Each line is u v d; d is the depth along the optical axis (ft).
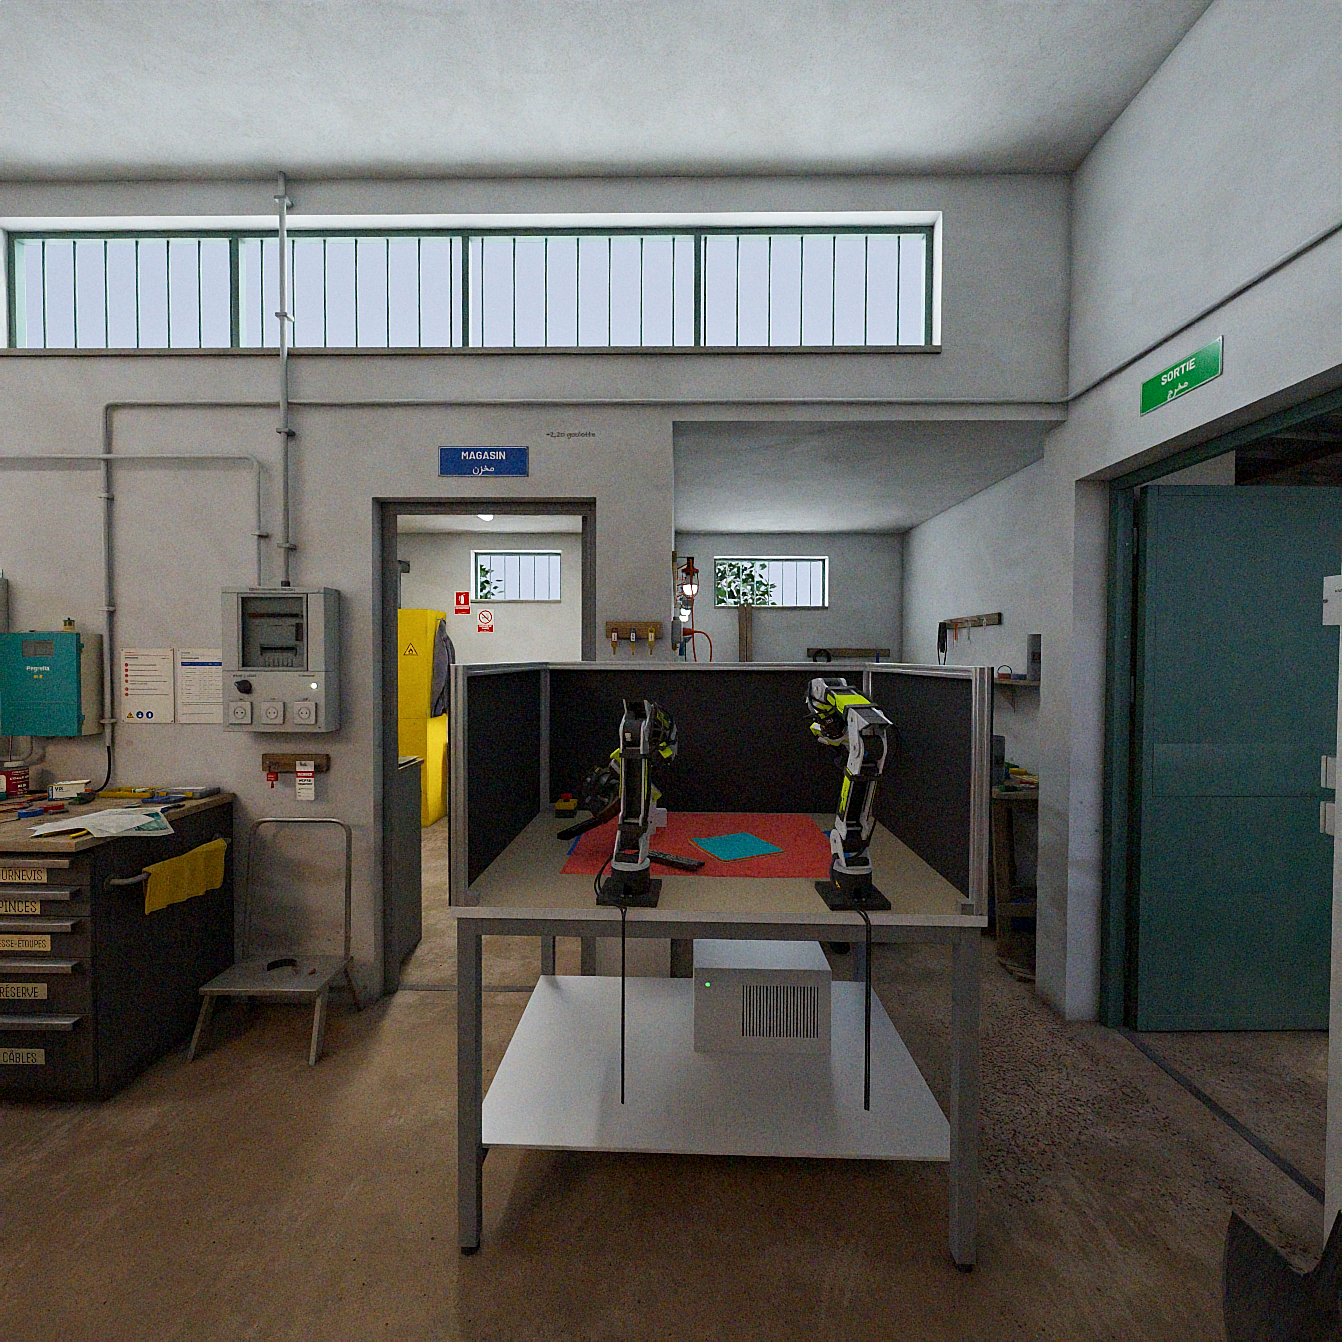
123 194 7.951
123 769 8.107
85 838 6.046
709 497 13.588
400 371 7.945
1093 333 7.355
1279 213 5.087
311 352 7.898
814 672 7.416
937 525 15.181
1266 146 5.202
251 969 7.481
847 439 9.935
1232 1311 4.013
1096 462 7.292
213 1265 4.639
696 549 17.571
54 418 8.024
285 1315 4.290
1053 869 8.087
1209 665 7.463
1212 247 5.723
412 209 7.899
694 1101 5.317
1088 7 5.782
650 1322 4.254
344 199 7.910
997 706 12.310
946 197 7.796
